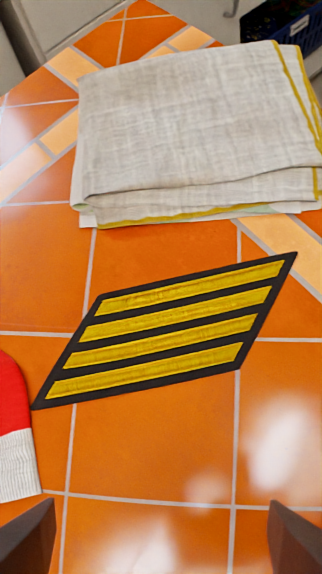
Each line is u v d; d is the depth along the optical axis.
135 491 0.285
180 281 0.326
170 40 0.411
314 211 0.330
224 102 0.354
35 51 0.654
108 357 0.315
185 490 0.280
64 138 0.388
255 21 1.205
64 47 0.662
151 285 0.328
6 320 0.339
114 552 0.273
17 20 0.606
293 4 1.213
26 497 0.293
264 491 0.273
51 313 0.335
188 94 0.362
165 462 0.288
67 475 0.294
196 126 0.350
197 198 0.337
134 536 0.275
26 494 0.287
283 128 0.338
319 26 1.202
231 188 0.335
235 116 0.348
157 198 0.338
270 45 0.364
